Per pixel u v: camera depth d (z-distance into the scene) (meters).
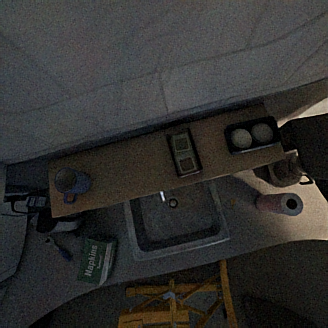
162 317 1.216
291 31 0.361
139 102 0.466
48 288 0.933
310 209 0.899
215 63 0.390
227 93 0.530
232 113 0.632
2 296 0.949
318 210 0.896
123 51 0.303
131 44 0.293
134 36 0.279
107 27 0.255
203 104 0.561
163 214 1.129
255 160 0.585
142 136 0.644
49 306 0.916
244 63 0.410
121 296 1.685
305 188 0.925
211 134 0.621
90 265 0.832
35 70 0.297
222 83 0.473
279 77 0.504
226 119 0.629
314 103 0.776
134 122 0.563
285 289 1.590
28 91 0.334
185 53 0.343
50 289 0.930
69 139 0.562
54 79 0.320
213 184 0.975
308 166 0.633
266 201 0.797
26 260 0.976
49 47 0.267
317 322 1.558
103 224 0.982
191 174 0.578
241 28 0.313
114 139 0.633
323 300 1.577
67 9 0.233
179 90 0.459
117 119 0.521
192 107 0.562
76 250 0.960
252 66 0.427
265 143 0.581
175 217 1.118
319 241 1.651
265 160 0.582
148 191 0.594
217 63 0.391
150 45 0.305
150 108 0.507
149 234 1.108
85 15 0.238
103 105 0.440
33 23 0.245
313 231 0.876
